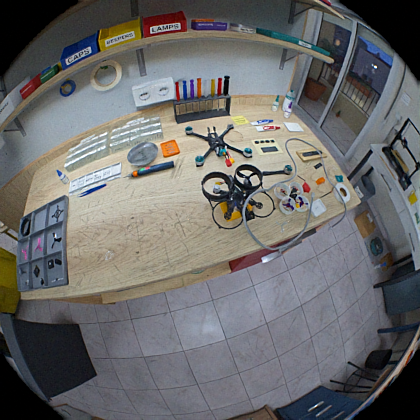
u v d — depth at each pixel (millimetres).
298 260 1262
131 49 252
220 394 791
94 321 998
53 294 338
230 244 430
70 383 427
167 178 514
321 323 1019
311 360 876
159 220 454
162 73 486
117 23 232
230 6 265
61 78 217
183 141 587
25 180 550
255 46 445
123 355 902
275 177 526
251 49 458
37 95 204
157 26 222
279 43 303
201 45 418
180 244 428
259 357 937
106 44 214
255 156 562
